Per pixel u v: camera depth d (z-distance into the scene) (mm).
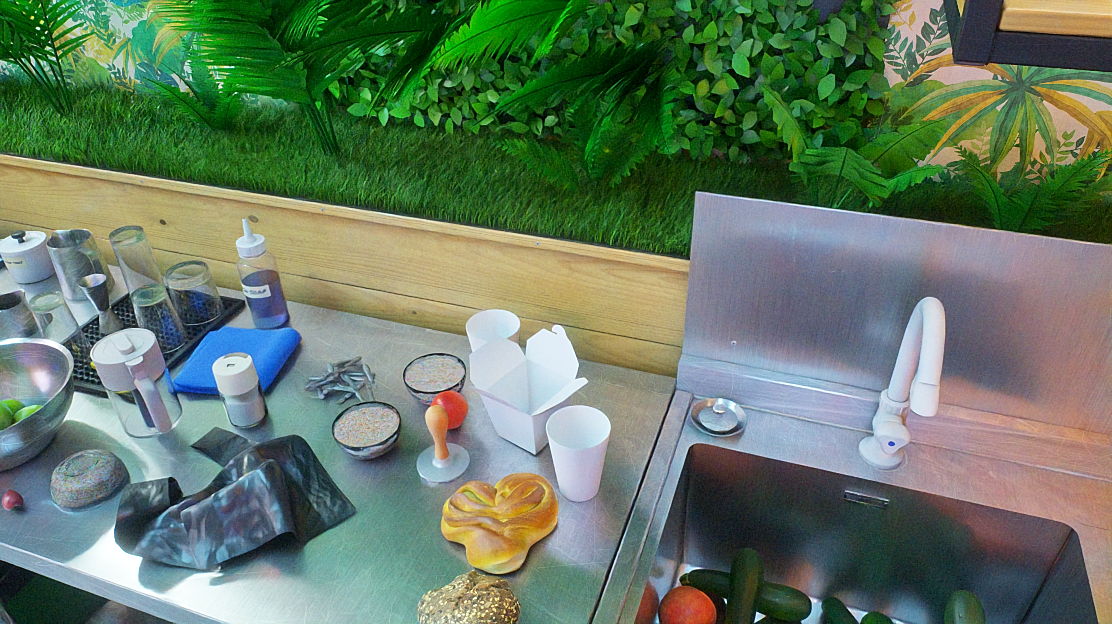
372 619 937
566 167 1314
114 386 1144
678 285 1223
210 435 1203
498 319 1277
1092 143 1221
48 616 1613
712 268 1162
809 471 1148
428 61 1117
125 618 1611
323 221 1403
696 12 1277
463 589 921
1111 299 991
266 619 940
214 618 944
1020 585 1126
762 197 1307
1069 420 1100
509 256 1304
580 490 1063
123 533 1015
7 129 1639
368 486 1113
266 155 1490
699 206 1115
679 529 1269
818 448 1167
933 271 1051
